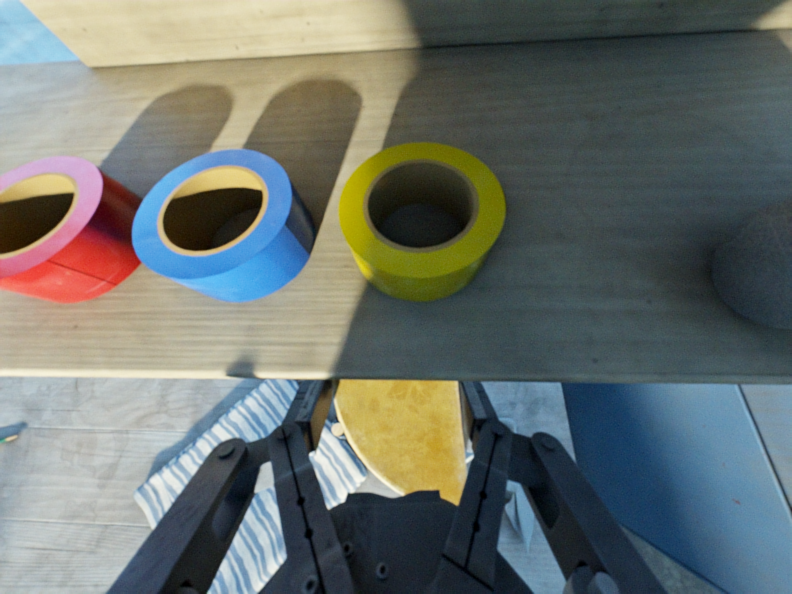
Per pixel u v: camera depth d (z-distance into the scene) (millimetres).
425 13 119
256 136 116
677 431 545
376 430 123
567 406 948
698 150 100
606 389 751
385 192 85
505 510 376
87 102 131
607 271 84
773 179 93
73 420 452
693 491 513
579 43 127
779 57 116
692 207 91
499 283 85
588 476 832
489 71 123
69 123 126
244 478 91
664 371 73
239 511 90
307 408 111
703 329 76
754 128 102
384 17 121
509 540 363
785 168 95
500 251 89
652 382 78
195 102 127
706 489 490
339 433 332
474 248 68
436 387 130
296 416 106
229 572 360
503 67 124
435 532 72
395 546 68
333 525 67
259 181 80
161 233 75
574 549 76
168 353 82
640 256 85
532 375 74
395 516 75
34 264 74
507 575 64
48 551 386
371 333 81
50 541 391
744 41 122
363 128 114
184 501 75
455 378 76
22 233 91
